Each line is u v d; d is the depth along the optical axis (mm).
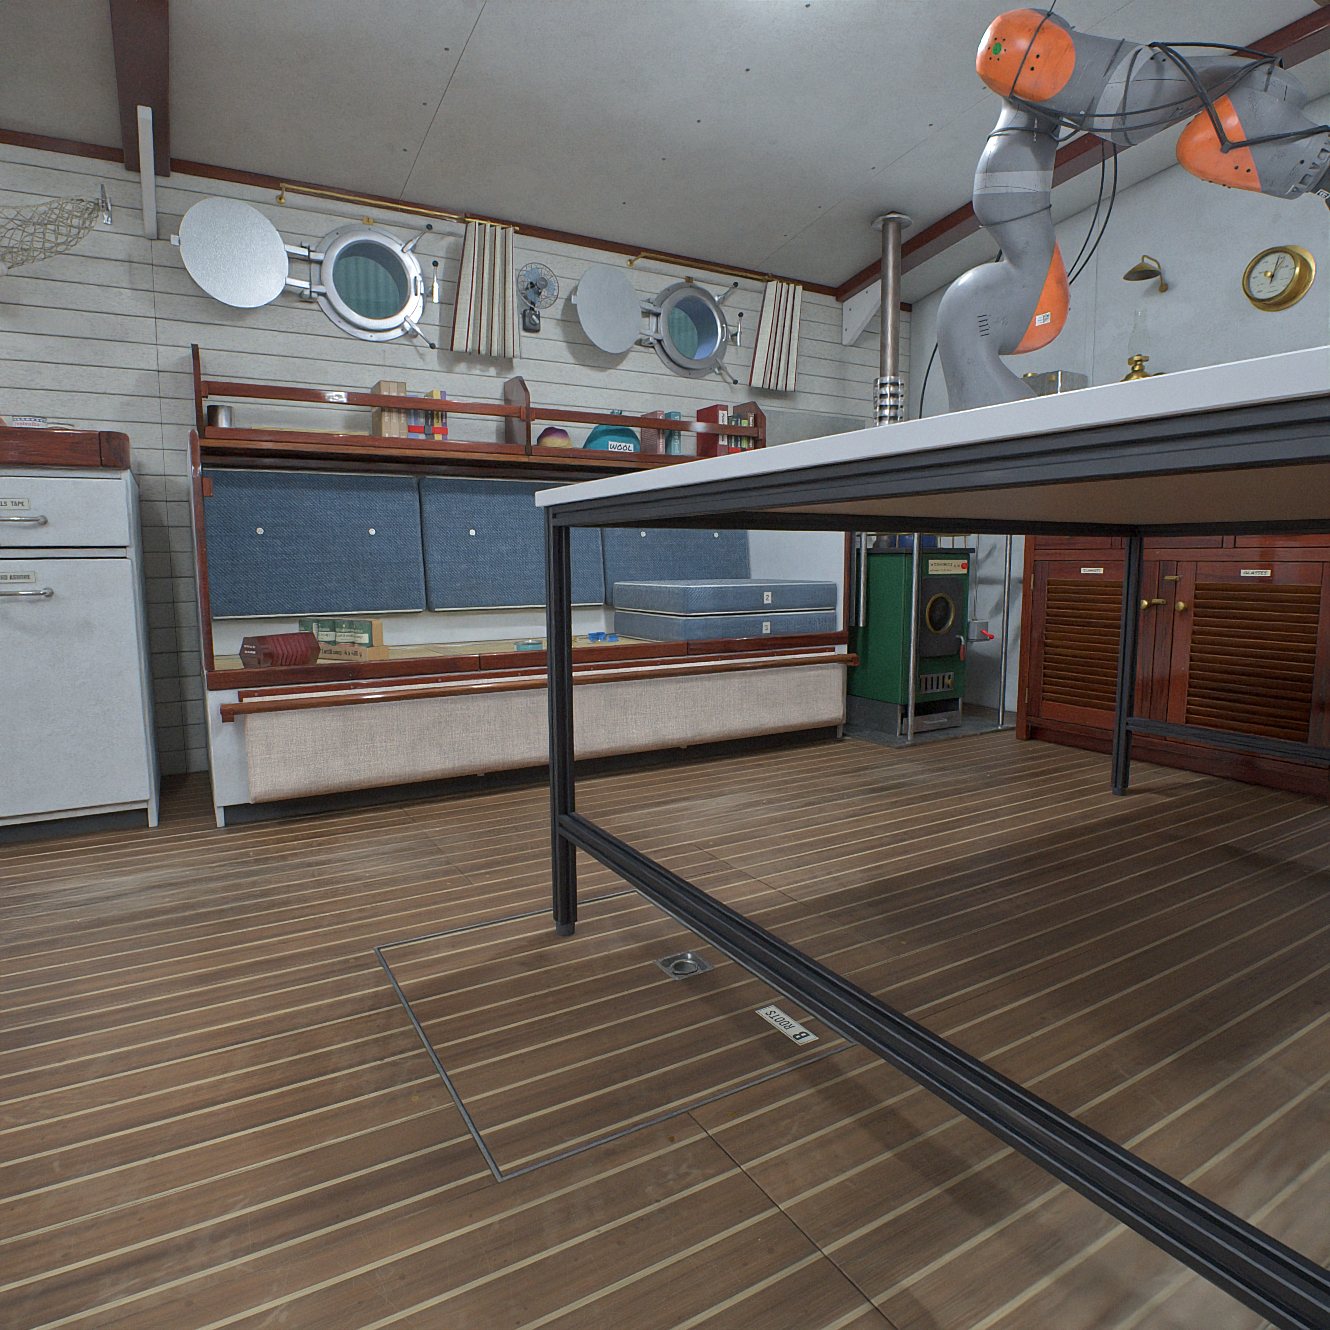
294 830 1994
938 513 1618
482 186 2631
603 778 2465
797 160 2634
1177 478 895
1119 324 2974
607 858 1250
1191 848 1826
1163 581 2470
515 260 2872
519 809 2162
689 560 3234
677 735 2548
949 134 2538
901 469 696
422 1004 1210
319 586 2565
